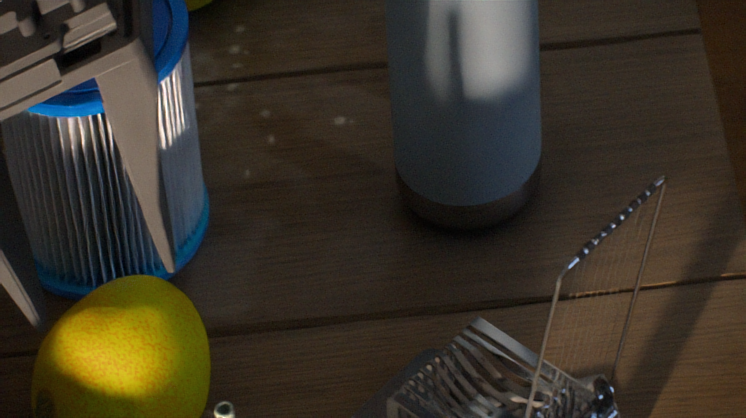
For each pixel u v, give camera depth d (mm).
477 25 1102
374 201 1195
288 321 1136
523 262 1151
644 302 1123
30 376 1123
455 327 1122
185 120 1150
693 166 1193
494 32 1107
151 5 841
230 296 1152
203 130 1250
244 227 1189
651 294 1126
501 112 1131
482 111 1127
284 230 1185
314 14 1318
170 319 1040
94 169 1135
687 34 1277
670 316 1114
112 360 1018
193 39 1311
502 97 1127
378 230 1179
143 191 812
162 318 1037
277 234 1183
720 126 1214
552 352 1104
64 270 1157
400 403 1038
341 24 1309
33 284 843
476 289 1140
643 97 1237
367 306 1138
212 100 1269
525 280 1142
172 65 1122
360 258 1164
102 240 1153
